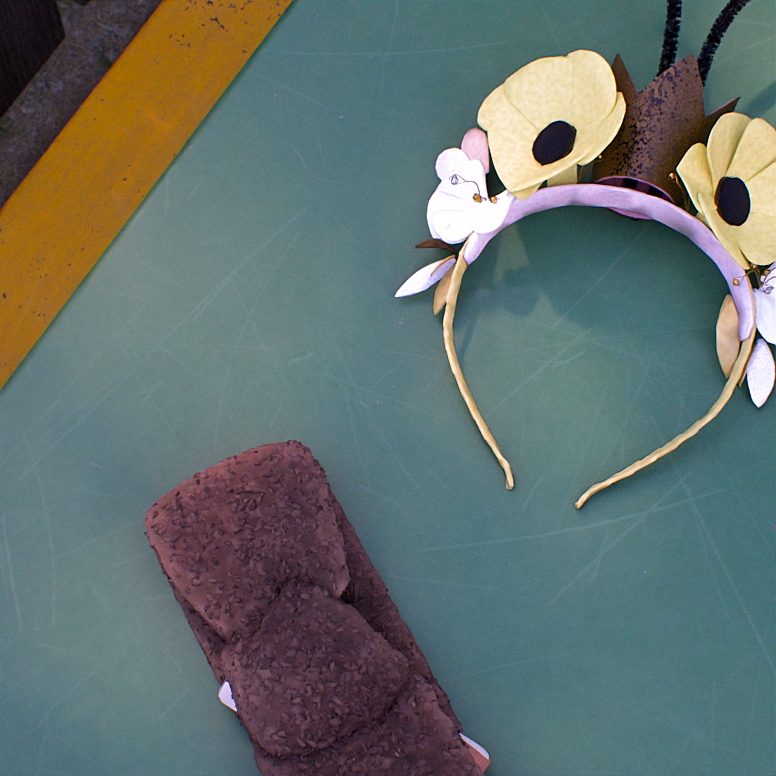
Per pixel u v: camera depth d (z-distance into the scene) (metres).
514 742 0.841
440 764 0.809
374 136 0.943
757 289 0.901
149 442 0.889
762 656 0.855
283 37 0.962
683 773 0.837
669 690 0.849
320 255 0.921
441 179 0.931
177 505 0.848
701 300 0.914
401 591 0.865
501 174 0.895
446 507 0.878
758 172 0.900
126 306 0.912
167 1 1.372
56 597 0.863
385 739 0.812
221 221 0.927
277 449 0.860
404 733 0.814
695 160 0.875
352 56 0.959
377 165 0.938
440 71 0.956
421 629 0.859
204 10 1.369
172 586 0.858
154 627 0.859
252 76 0.955
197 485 0.853
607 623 0.860
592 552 0.871
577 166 0.938
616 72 0.907
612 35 0.963
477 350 0.905
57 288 1.295
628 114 0.892
